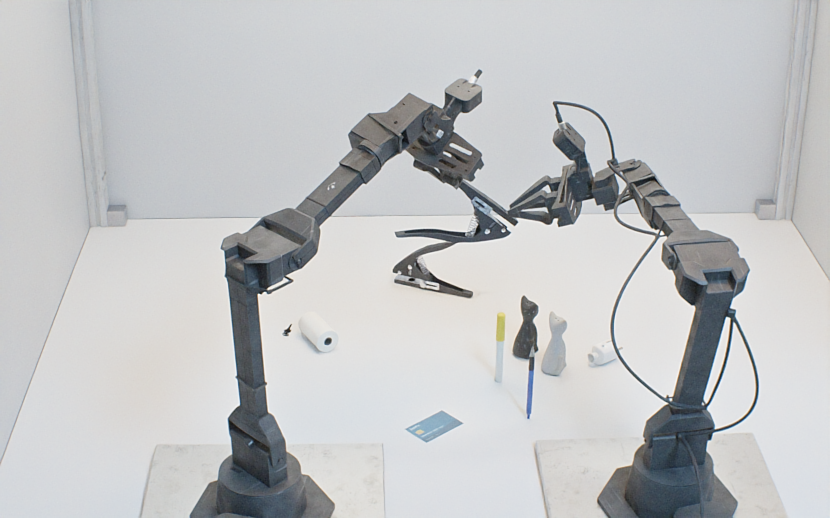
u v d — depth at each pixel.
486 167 2.911
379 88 2.820
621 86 2.836
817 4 2.722
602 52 2.800
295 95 2.820
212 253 2.790
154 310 2.574
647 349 2.456
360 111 2.842
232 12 2.731
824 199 2.723
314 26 2.752
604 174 2.063
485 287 2.666
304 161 2.889
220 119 2.838
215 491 2.025
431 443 2.190
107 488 2.066
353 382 2.354
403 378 2.367
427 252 2.618
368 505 2.014
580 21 2.767
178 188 2.907
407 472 2.119
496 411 2.275
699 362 1.838
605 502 2.006
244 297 1.794
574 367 2.401
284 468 1.925
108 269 2.723
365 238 2.856
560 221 2.057
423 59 2.794
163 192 2.910
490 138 2.881
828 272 2.704
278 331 2.508
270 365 2.401
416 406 2.288
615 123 2.875
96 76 2.772
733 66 2.823
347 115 2.845
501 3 2.744
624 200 2.080
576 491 2.046
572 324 2.538
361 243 2.835
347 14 2.743
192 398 2.302
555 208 2.045
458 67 2.805
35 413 2.249
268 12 2.734
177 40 2.753
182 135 2.851
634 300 2.621
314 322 2.454
